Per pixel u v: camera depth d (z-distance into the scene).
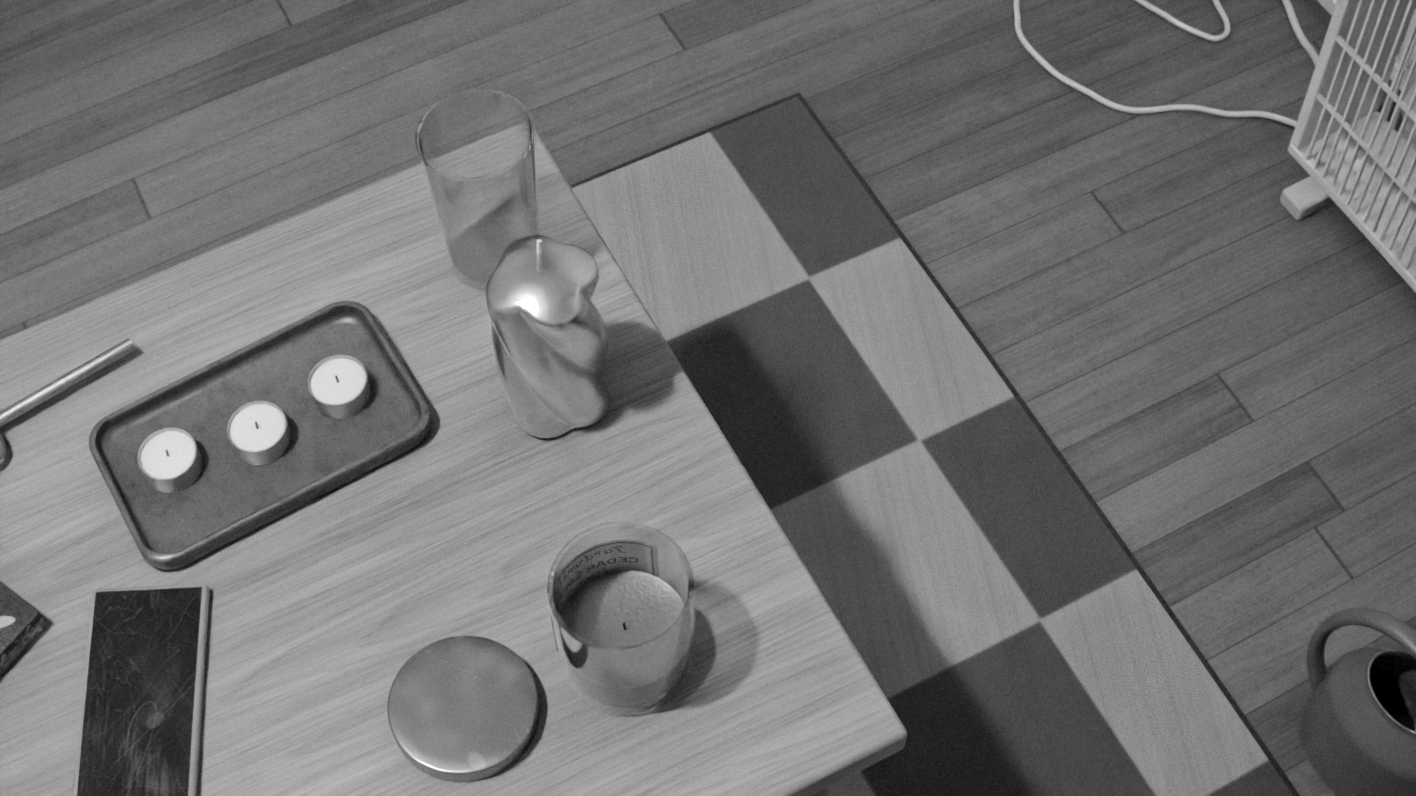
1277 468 1.686
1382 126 1.857
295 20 2.005
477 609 1.152
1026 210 1.847
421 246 1.299
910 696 1.572
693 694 1.120
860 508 1.668
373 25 1.997
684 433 1.216
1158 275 1.802
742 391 1.735
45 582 1.167
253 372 1.242
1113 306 1.784
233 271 1.292
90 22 2.015
